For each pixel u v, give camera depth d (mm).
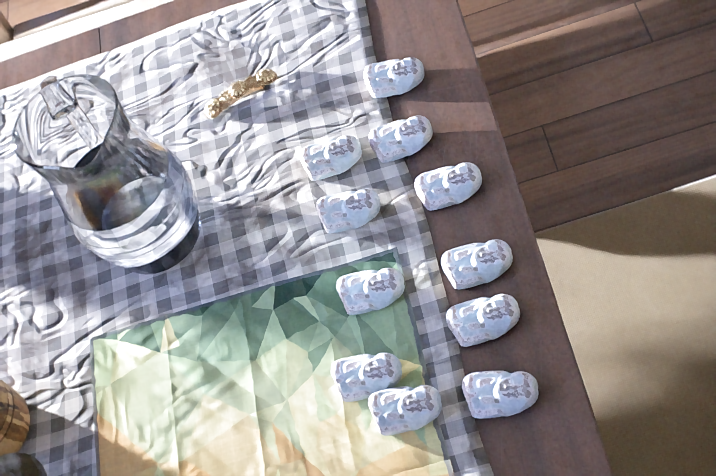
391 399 933
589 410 902
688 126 1913
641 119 1948
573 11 2123
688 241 1288
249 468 961
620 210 1336
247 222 1106
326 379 985
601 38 2069
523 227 1010
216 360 1029
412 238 1037
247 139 1164
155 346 1057
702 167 1862
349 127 1131
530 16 2148
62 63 1314
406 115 1119
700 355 1212
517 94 2057
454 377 950
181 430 1001
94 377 1059
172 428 1004
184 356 1042
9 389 1033
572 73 2046
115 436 1018
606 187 1896
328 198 1068
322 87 1171
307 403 978
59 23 1830
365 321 1004
